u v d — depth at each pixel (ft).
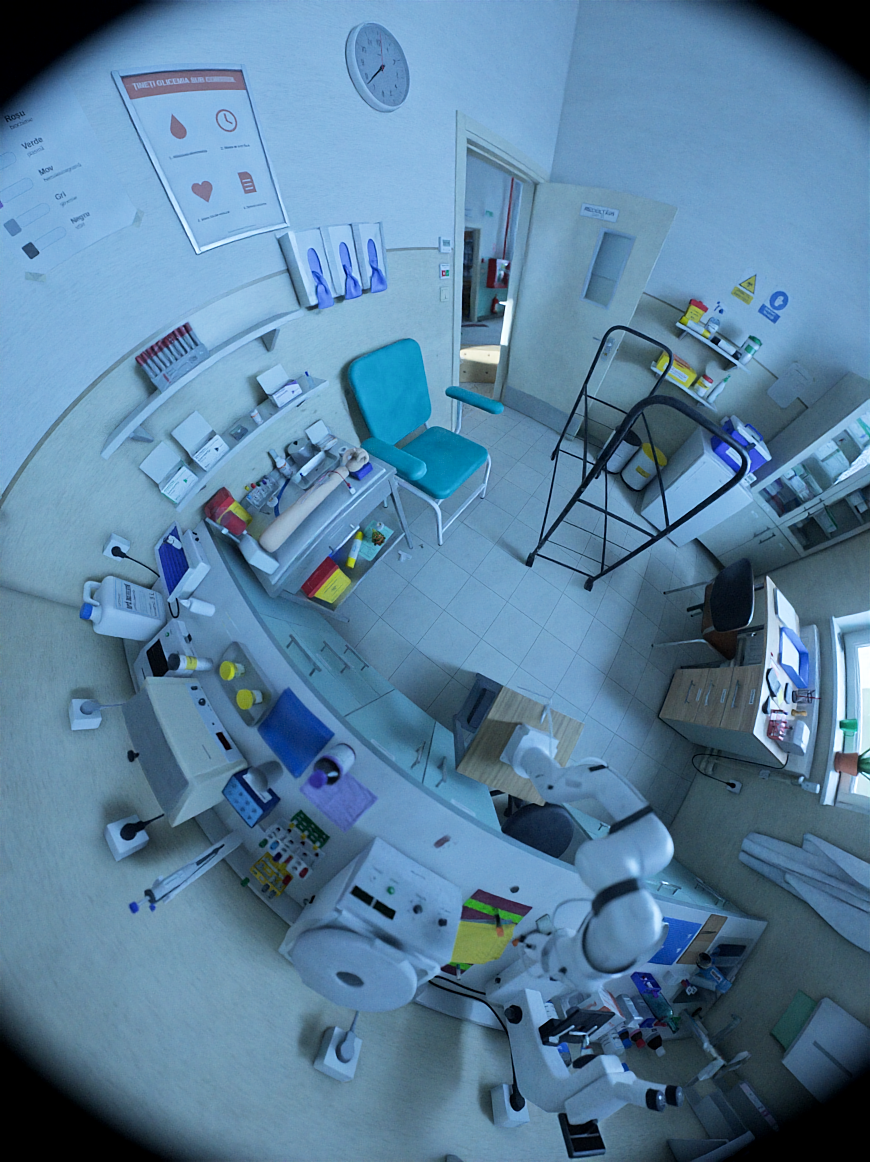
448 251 1.969
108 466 0.901
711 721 2.406
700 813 2.200
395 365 2.907
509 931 0.754
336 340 2.221
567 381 5.271
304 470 2.903
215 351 1.069
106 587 1.044
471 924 0.801
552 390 5.827
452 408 5.496
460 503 5.749
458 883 1.007
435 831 1.202
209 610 1.699
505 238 7.323
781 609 2.158
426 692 4.226
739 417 2.852
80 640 0.834
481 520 5.575
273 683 1.575
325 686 2.050
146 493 1.393
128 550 1.413
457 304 3.028
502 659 4.456
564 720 2.059
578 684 4.234
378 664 4.400
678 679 3.771
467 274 13.352
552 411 6.436
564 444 6.762
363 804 1.265
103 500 0.973
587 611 4.788
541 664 4.407
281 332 1.625
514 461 6.342
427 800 1.303
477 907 0.893
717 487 3.384
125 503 1.209
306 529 2.557
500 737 2.021
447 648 4.534
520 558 5.229
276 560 2.370
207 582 1.883
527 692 4.214
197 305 0.783
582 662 4.395
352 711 2.019
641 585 5.008
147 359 0.618
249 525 2.673
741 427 2.441
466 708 3.696
